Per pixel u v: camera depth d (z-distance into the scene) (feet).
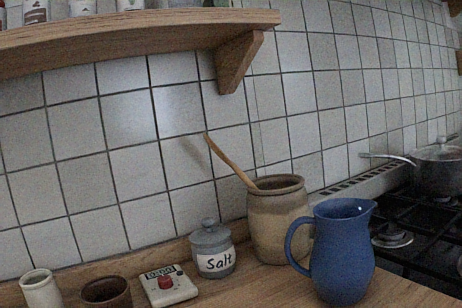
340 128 2.690
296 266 1.398
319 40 2.500
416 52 3.284
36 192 1.611
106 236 1.837
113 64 1.770
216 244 1.735
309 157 2.538
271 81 2.304
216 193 2.193
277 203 1.745
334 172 2.696
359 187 2.569
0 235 1.505
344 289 1.263
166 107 1.956
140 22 1.199
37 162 1.603
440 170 2.247
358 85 2.765
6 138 1.499
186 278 1.697
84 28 1.093
